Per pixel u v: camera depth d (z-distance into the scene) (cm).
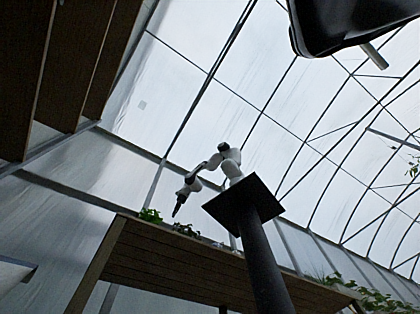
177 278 115.5
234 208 92.0
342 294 141.1
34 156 98.8
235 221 96.6
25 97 77.9
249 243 70.3
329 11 63.4
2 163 142.3
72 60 108.0
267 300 52.9
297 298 139.3
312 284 130.6
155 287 118.7
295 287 131.4
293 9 74.0
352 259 399.4
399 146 423.6
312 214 405.4
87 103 153.8
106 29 102.1
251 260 65.0
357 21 57.3
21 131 84.6
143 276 112.0
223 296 130.3
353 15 56.5
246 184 85.2
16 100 78.2
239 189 86.3
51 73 110.5
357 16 56.2
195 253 104.6
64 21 99.1
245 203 88.8
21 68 72.7
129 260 103.6
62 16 98.1
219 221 95.8
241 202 90.1
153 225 92.5
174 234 95.8
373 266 452.2
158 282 116.2
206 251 104.4
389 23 56.4
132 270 108.3
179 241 98.7
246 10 280.6
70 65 109.1
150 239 96.7
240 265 113.3
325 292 137.7
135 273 109.9
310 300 142.3
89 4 96.5
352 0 54.1
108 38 133.3
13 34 67.4
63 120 124.3
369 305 194.7
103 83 147.3
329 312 155.3
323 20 67.6
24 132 84.9
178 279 116.1
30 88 76.3
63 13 97.5
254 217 80.9
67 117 123.5
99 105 155.2
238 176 118.7
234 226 98.4
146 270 109.2
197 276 115.9
